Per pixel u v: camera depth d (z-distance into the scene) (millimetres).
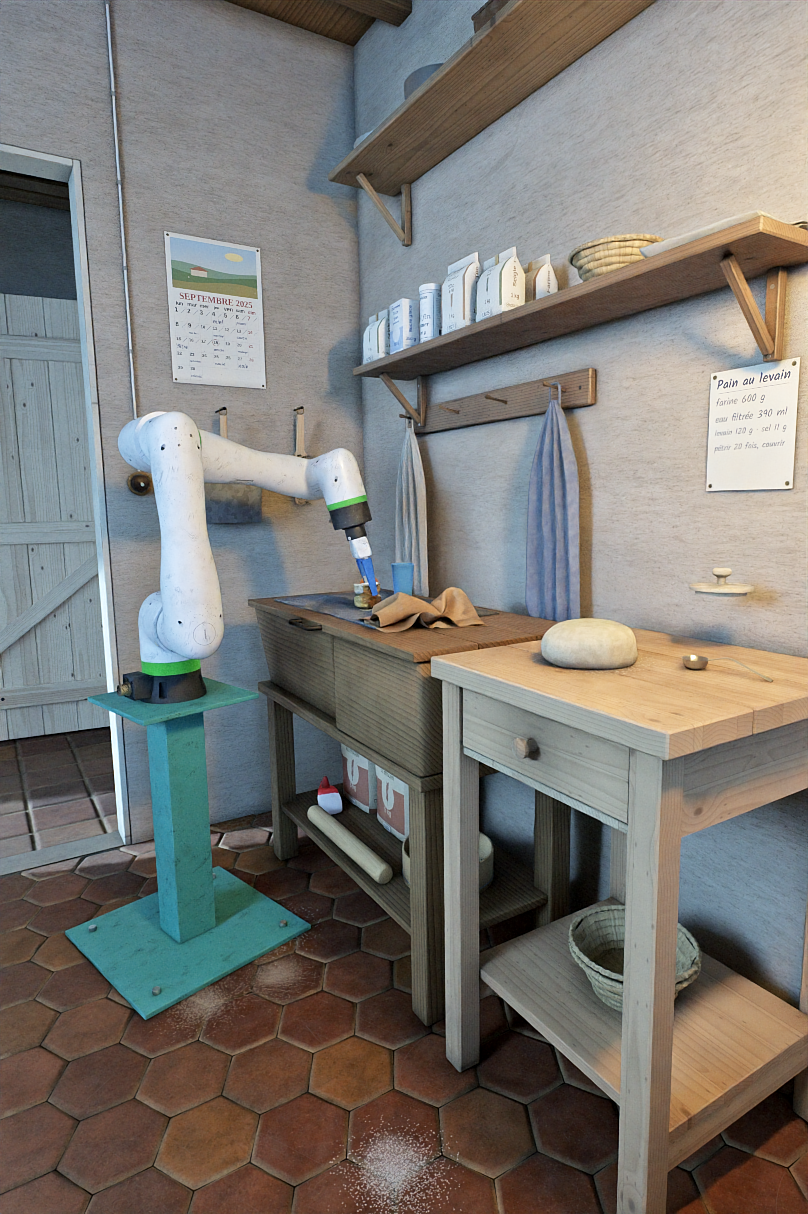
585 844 1749
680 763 889
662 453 1455
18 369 3142
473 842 1289
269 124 2254
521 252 1763
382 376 2062
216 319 2229
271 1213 1080
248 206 2247
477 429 1976
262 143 2249
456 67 1573
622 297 1345
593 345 1589
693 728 864
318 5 2170
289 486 1794
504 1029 1454
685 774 916
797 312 1199
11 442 3164
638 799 901
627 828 937
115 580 2162
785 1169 1138
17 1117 1258
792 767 1050
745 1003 1230
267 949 1707
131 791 2258
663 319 1426
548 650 1175
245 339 2284
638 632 1473
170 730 1660
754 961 1375
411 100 1709
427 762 1357
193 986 1576
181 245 2151
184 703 1637
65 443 3254
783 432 1230
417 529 2176
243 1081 1329
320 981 1608
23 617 3251
